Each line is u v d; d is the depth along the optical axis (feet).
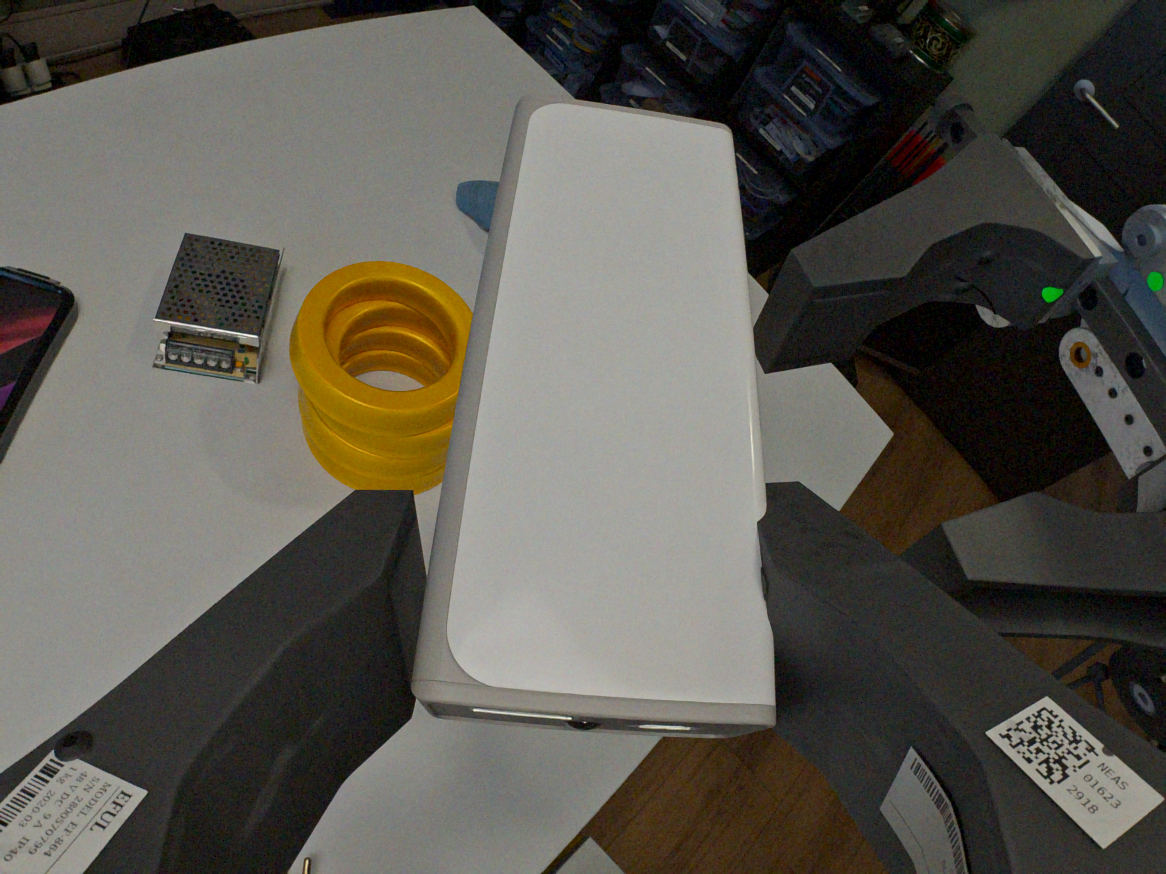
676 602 0.271
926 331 6.142
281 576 0.259
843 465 2.293
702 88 5.723
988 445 6.581
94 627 1.177
